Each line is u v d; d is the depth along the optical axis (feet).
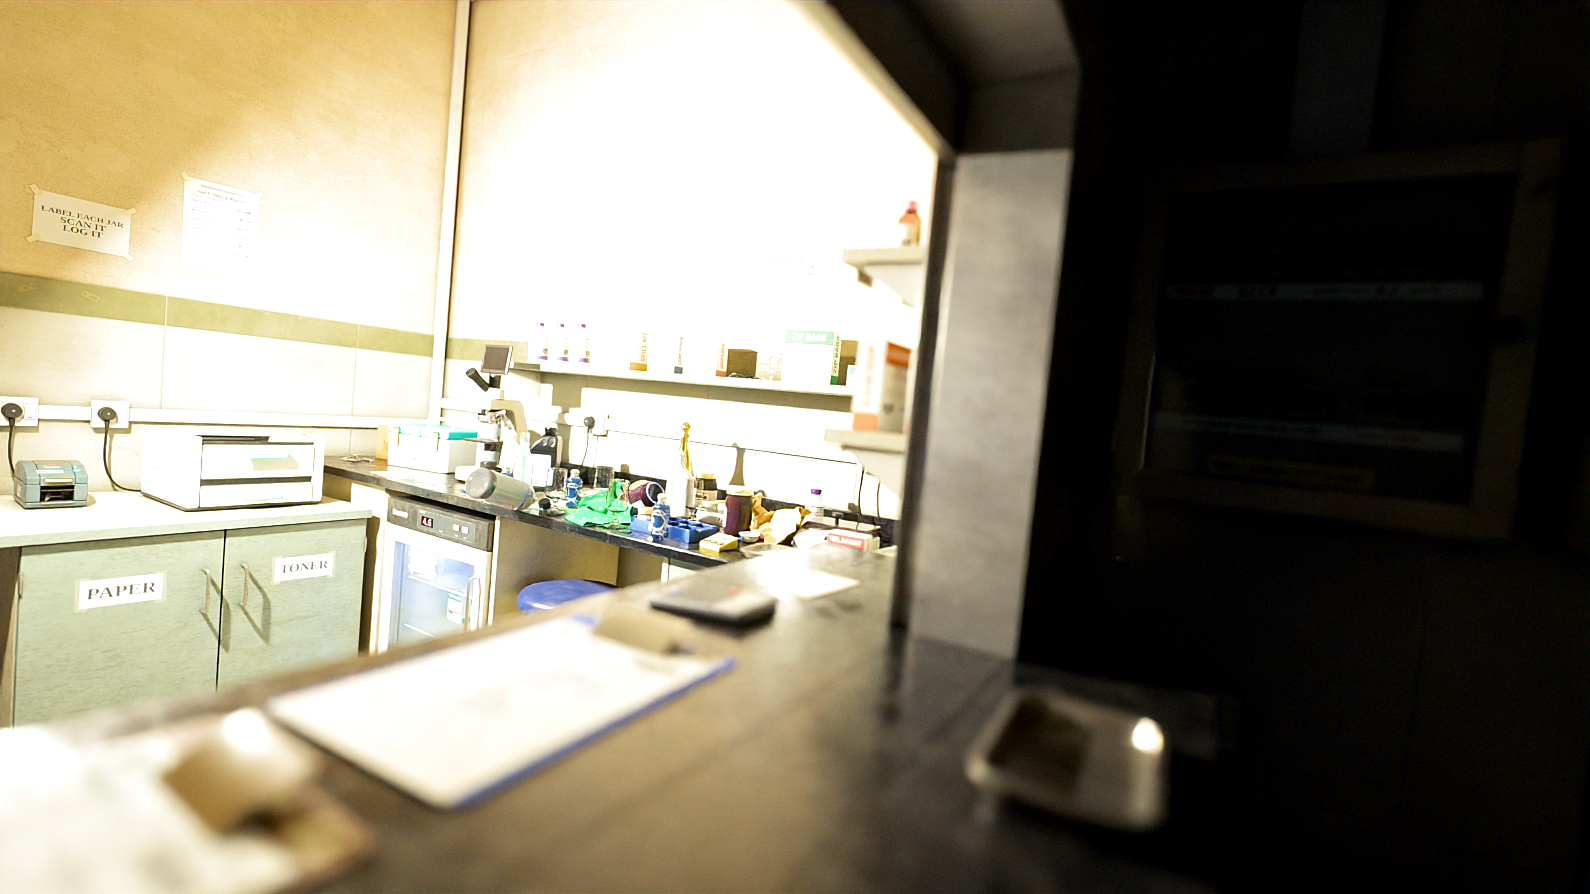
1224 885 3.609
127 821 1.281
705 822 1.465
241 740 1.475
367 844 1.288
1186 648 3.704
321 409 8.978
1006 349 2.695
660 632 2.435
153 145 7.344
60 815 1.280
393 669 2.054
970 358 2.767
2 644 5.667
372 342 9.429
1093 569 3.941
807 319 7.208
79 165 6.893
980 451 2.744
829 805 1.573
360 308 9.271
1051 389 2.875
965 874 1.377
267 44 8.096
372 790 1.471
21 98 6.522
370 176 9.204
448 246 10.135
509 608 6.955
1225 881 3.607
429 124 9.794
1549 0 3.022
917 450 2.995
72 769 1.421
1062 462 3.273
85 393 7.087
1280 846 3.489
